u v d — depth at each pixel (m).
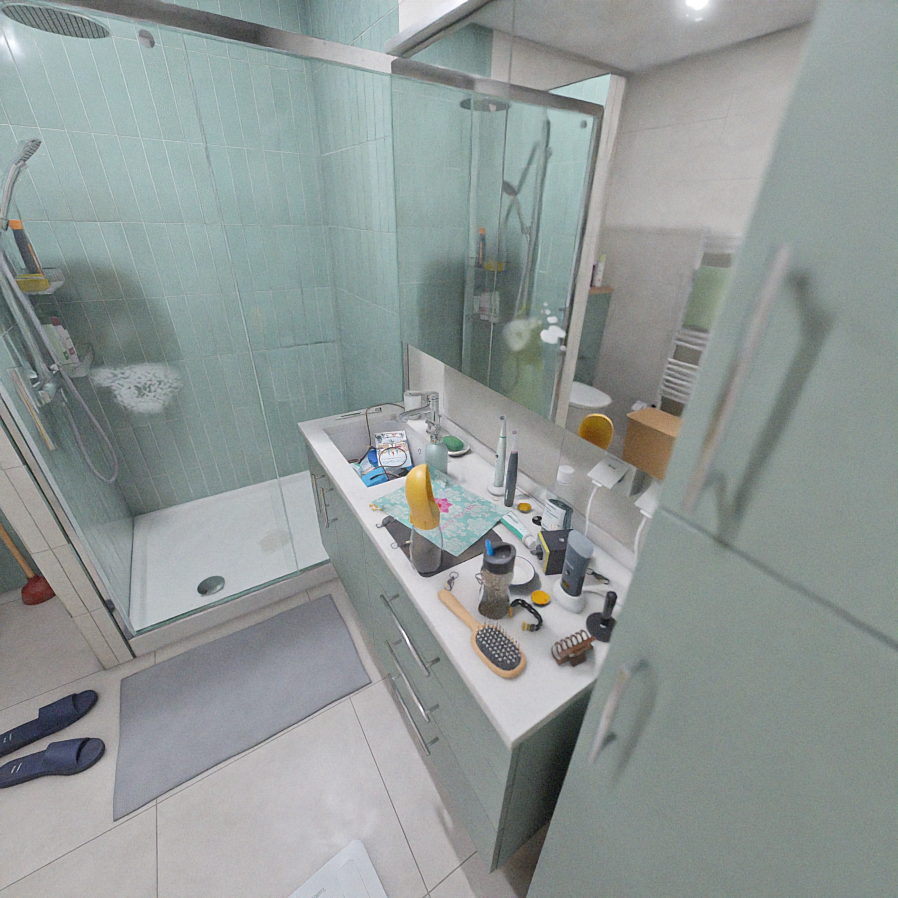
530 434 1.185
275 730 1.431
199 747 1.380
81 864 1.132
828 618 0.313
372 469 1.582
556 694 0.718
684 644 0.429
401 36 0.945
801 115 0.259
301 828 1.212
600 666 0.765
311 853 1.165
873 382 0.260
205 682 1.570
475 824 0.959
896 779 0.301
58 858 1.141
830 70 0.243
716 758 0.430
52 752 1.297
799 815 0.370
